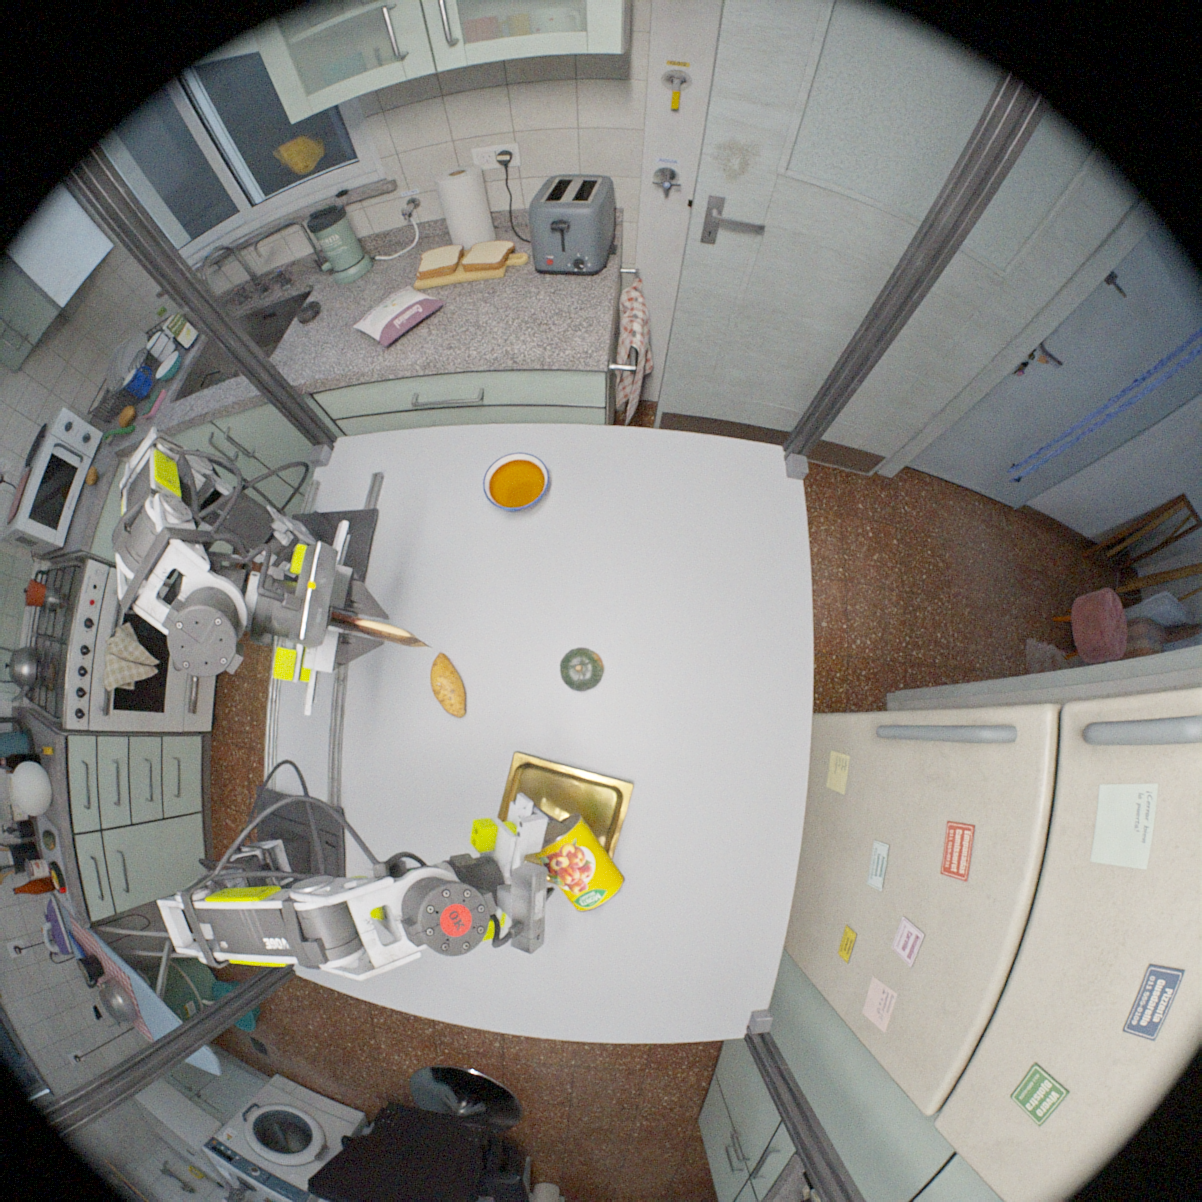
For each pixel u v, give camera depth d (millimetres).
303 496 1310
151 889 946
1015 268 401
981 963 292
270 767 707
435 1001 665
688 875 699
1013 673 1500
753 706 735
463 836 711
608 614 758
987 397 1005
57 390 506
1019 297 479
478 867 398
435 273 706
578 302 713
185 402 723
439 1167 689
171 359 721
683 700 738
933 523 1592
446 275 717
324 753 730
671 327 1054
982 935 310
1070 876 214
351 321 725
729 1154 795
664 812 715
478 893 307
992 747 380
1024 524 1601
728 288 856
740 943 679
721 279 829
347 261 688
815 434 686
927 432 1243
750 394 1286
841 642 1527
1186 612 876
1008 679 895
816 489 1608
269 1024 1302
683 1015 660
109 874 748
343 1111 1173
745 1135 777
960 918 359
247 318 810
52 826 565
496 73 284
